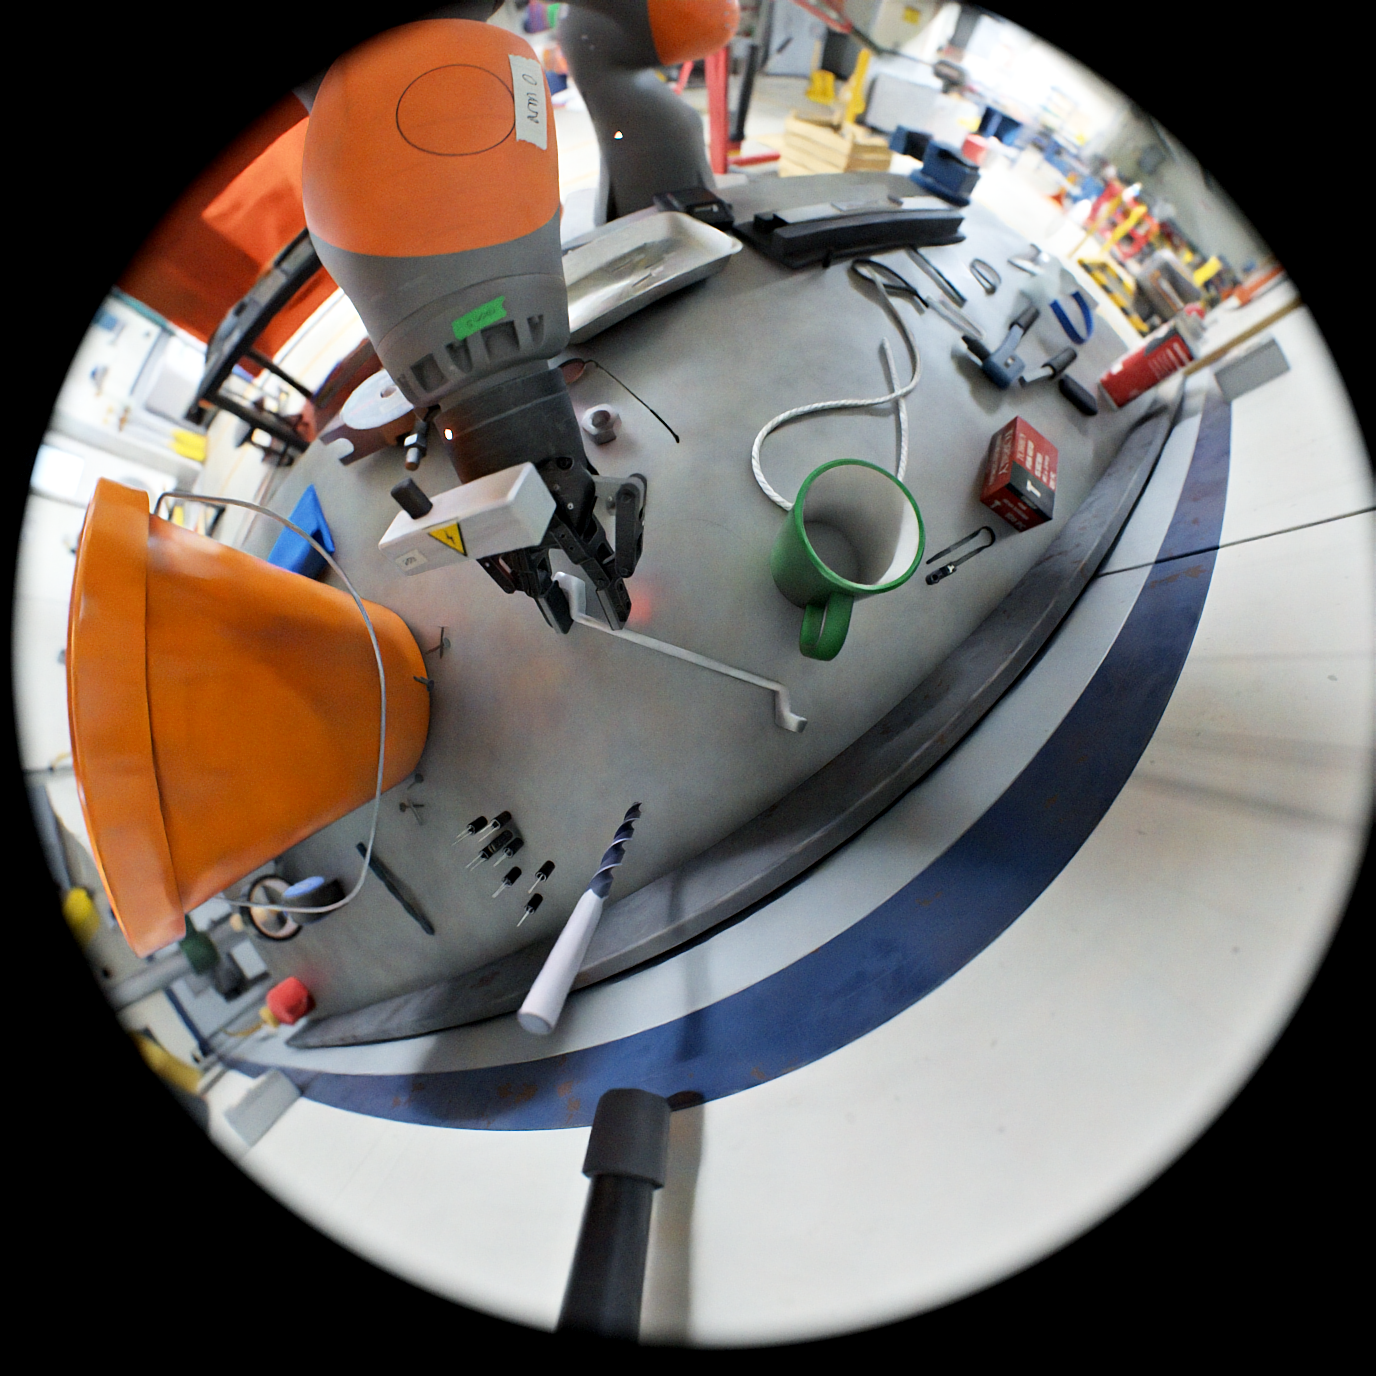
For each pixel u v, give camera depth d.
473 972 0.260
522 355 0.122
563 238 0.384
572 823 0.278
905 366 0.292
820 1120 0.060
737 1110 0.076
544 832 0.278
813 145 0.926
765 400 0.291
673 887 0.244
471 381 0.122
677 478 0.288
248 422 0.613
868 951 0.124
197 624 0.071
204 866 0.057
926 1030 0.073
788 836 0.217
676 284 0.272
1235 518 0.082
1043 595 0.221
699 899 0.209
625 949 0.196
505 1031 0.181
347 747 0.171
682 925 0.196
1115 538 0.220
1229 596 0.074
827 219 0.262
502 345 0.112
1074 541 0.238
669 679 0.282
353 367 1.044
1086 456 0.288
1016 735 0.173
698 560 0.285
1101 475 0.288
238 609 0.098
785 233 0.258
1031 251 0.295
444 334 0.095
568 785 0.279
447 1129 0.080
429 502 0.127
